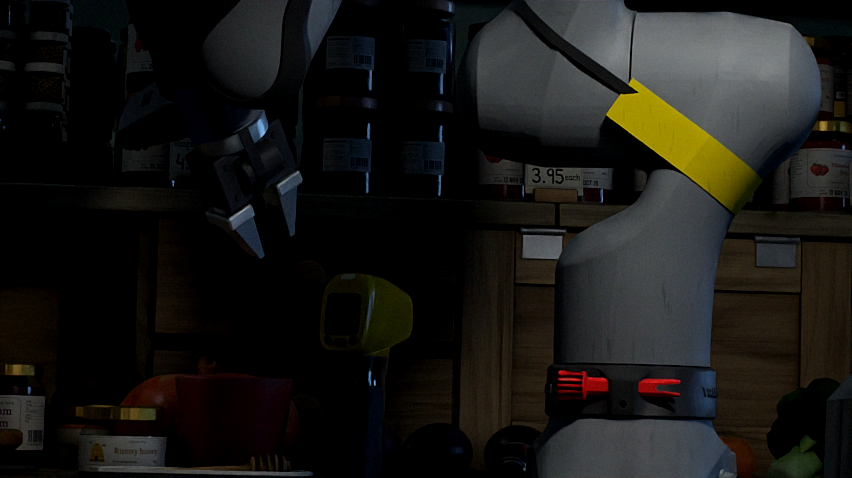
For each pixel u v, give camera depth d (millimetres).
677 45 1522
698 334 1525
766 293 2410
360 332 1996
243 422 1988
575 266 1530
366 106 2401
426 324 2359
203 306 2335
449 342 2362
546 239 2378
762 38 1521
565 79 1526
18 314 2631
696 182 1510
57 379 2481
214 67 1705
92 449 1969
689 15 1547
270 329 2341
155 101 1860
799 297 2412
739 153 1517
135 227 2536
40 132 2428
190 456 2008
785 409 2123
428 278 2363
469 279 2368
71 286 2641
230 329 2336
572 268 1532
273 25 1686
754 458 2313
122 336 2643
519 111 1539
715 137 1510
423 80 2406
